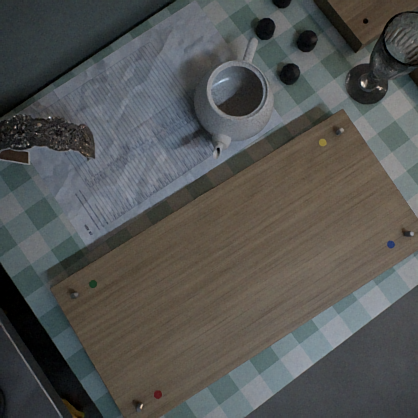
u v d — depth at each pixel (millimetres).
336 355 1373
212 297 600
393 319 1387
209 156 668
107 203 658
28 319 989
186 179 663
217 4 697
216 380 588
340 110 632
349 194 618
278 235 610
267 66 686
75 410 934
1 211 656
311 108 678
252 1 698
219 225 611
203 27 692
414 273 650
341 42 691
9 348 594
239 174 620
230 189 617
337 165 622
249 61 608
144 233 609
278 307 599
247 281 602
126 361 589
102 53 686
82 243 651
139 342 592
